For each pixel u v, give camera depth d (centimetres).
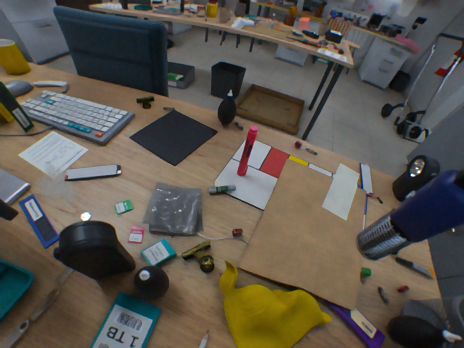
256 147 53.4
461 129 122.7
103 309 27.5
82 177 40.5
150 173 44.4
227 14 124.3
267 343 27.5
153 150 48.1
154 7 146.0
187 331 27.6
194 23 126.8
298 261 35.0
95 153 45.7
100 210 37.5
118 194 40.2
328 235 39.5
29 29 185.6
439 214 15.7
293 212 42.3
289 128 176.3
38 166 41.1
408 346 26.0
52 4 193.9
